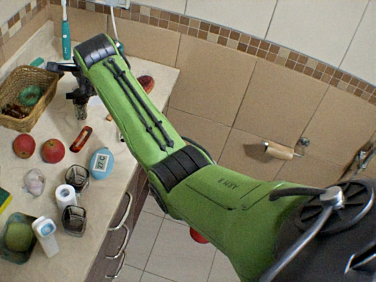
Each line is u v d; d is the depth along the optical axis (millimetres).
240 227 282
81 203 847
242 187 335
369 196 177
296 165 1333
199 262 1662
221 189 356
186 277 1610
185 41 1099
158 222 1779
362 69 918
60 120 1001
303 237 171
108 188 880
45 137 959
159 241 1715
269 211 254
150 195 1864
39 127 979
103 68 588
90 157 932
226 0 940
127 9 1076
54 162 889
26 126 928
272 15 923
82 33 1209
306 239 170
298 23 906
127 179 901
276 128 1233
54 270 737
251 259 260
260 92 1143
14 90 1032
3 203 794
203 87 1215
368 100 986
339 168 1256
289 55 997
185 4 998
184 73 1198
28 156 890
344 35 867
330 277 150
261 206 269
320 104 1082
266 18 936
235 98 1201
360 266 152
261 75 1092
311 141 1214
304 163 1309
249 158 1399
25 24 1059
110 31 1165
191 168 491
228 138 1358
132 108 565
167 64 1194
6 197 800
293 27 922
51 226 619
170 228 1764
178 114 1355
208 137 1393
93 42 605
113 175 905
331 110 1081
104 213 837
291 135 1230
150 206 1831
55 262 748
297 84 1063
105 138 975
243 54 1059
